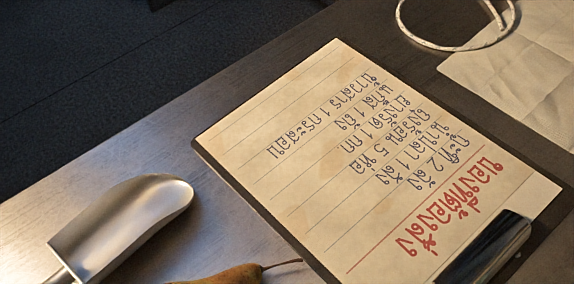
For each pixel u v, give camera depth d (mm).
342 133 547
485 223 474
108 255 493
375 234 477
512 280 446
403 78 586
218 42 1862
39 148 1655
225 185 529
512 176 499
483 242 455
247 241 491
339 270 460
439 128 539
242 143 552
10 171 1612
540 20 621
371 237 476
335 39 630
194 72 1786
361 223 485
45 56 1906
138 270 484
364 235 478
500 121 543
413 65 600
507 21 625
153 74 1799
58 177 555
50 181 553
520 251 456
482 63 591
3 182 1590
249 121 568
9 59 1915
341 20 656
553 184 490
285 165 530
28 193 546
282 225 493
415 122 546
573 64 577
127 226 507
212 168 540
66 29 1984
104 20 1994
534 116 541
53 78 1835
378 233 477
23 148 1661
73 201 535
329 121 558
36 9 2073
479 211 481
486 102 559
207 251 489
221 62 1802
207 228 503
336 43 626
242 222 503
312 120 561
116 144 574
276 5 1950
